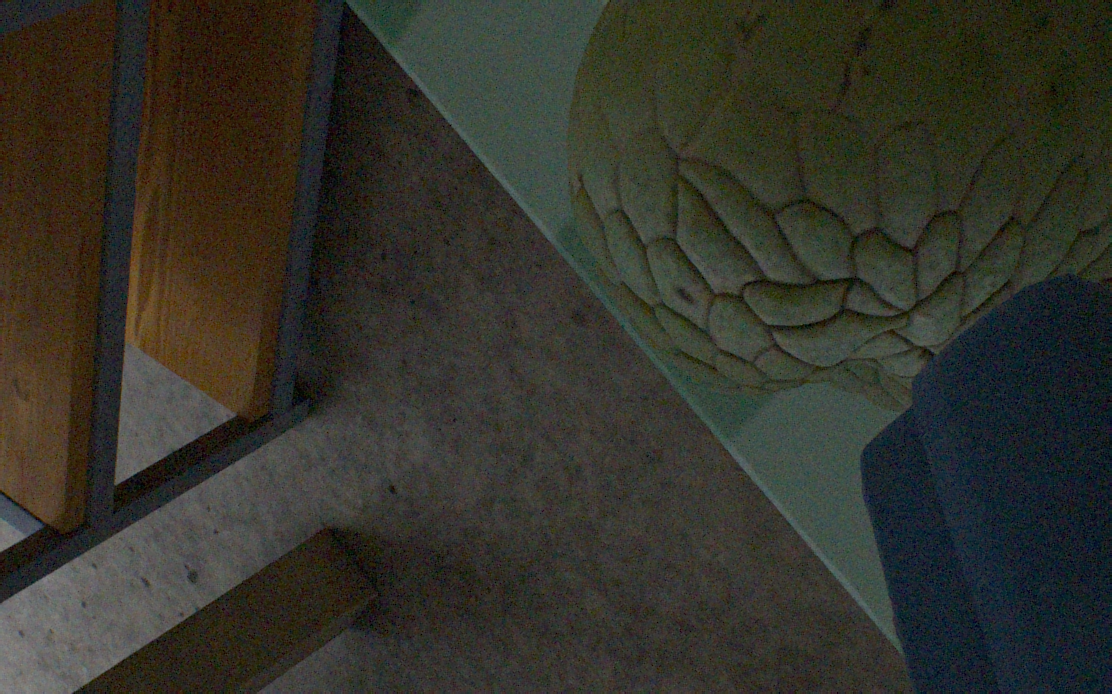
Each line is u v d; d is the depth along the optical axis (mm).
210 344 1745
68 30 1395
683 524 1604
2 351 1576
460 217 1619
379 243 1681
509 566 1734
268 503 1886
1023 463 74
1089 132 375
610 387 1595
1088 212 379
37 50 1422
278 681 1977
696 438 1564
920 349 386
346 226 1695
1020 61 366
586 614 1702
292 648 1769
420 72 534
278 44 1568
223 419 1878
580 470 1646
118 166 1459
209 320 1734
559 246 529
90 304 1515
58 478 1596
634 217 383
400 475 1770
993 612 70
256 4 1566
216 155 1654
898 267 367
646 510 1621
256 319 1699
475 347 1662
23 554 1602
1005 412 76
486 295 1634
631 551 1647
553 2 501
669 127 376
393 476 1775
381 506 1799
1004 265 372
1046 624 67
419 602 1817
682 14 380
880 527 79
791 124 363
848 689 1570
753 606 1594
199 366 1764
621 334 1569
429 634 1825
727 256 372
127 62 1416
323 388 1785
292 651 1768
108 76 1416
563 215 524
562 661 1740
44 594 2153
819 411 501
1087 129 374
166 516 1982
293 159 1626
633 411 1590
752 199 367
